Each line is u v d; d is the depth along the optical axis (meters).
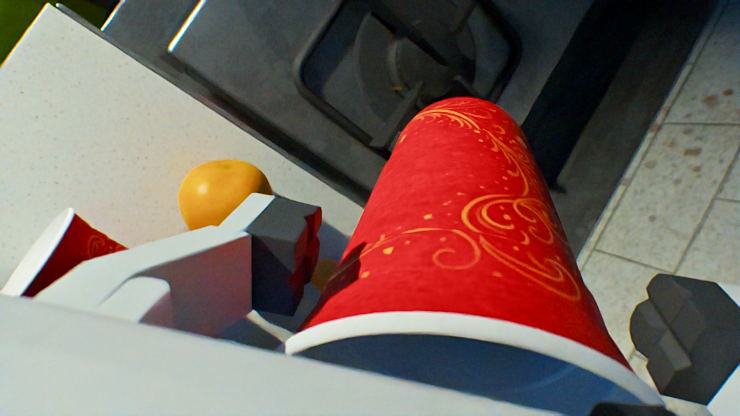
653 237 0.495
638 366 0.439
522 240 0.083
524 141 0.137
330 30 0.396
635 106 0.604
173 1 0.455
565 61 0.747
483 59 0.485
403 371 0.125
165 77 0.312
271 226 0.075
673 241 0.476
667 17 0.643
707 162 0.492
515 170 0.108
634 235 0.513
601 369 0.057
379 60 0.423
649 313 0.084
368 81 0.422
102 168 0.303
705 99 0.534
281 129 0.395
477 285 0.067
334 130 0.417
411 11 0.430
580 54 0.750
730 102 0.508
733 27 0.556
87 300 0.052
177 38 0.340
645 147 0.563
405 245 0.081
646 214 0.515
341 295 0.076
